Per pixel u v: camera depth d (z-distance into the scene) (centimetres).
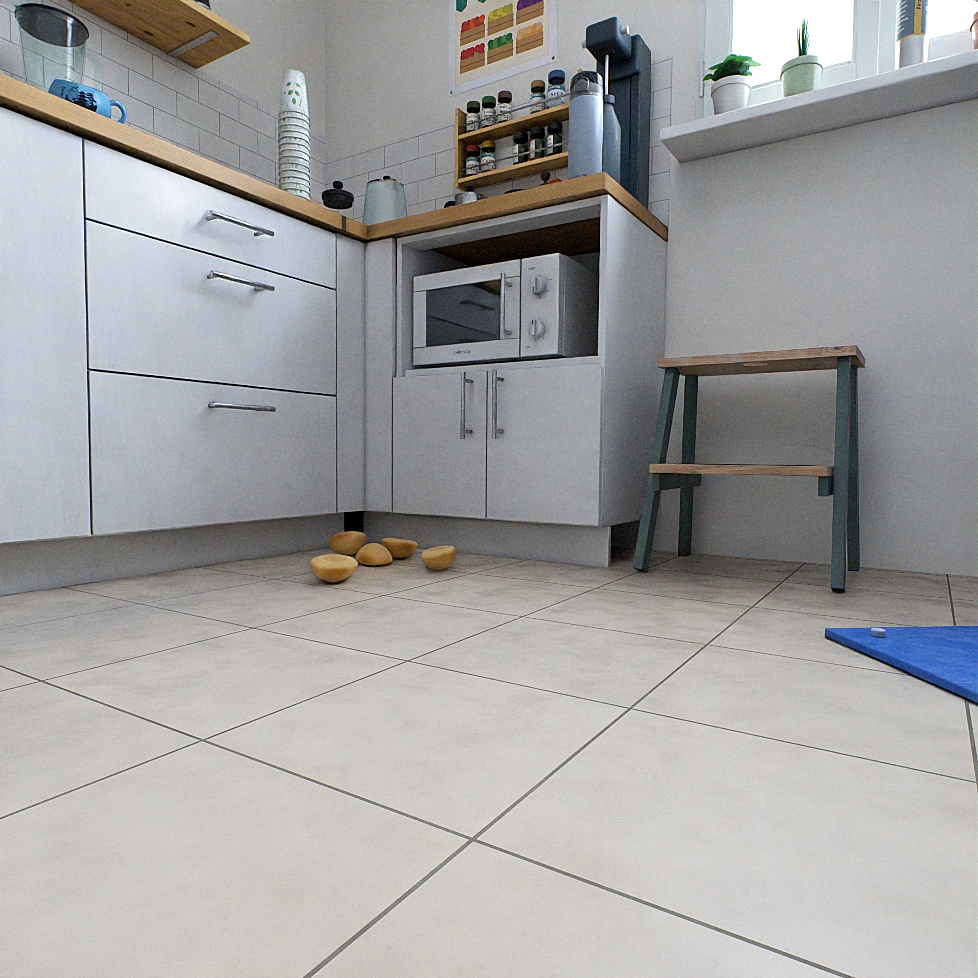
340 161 255.9
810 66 158.3
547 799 53.7
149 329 142.4
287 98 174.7
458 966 36.1
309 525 190.4
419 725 68.1
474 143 222.2
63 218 127.6
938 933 38.9
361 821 50.2
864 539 169.6
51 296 126.4
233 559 169.9
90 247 131.9
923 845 47.7
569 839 48.1
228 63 224.5
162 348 144.9
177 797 53.5
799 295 175.2
